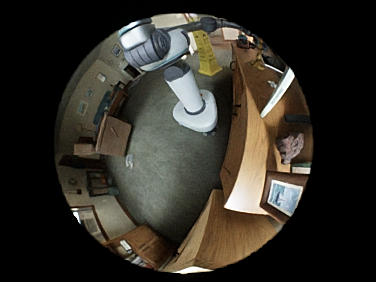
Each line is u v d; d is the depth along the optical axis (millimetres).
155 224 790
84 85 992
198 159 768
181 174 807
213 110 532
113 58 1195
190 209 678
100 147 819
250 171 152
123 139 1201
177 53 155
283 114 115
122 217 890
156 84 1429
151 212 861
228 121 711
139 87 1861
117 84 2234
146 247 358
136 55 80
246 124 185
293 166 72
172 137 943
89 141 856
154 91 1372
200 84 941
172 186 820
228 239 105
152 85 1499
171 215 740
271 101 93
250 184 144
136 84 2131
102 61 1071
